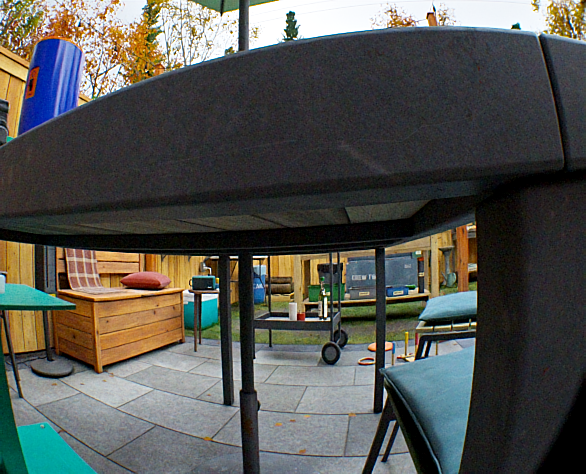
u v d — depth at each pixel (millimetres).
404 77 84
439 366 483
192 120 102
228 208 109
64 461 793
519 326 71
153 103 108
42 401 1210
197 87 103
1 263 1642
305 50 94
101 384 1685
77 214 118
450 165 78
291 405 1630
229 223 402
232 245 509
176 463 1021
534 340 66
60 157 123
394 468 912
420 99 82
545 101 69
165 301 2793
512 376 70
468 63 78
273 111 94
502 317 84
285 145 92
